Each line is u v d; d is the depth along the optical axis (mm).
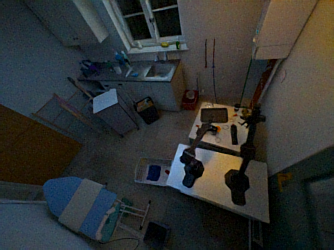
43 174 2446
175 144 2447
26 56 2196
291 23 1094
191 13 1743
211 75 2436
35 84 2328
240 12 1591
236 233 1602
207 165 1366
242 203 1086
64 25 2194
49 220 1362
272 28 1150
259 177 1201
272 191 1184
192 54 2209
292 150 945
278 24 1120
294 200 852
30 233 1078
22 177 2206
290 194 899
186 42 2074
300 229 772
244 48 1891
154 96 2576
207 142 1431
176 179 1364
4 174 2026
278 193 1078
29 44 2210
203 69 2384
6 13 1967
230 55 2030
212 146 1454
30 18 2190
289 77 1176
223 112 1584
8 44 2021
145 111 2502
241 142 1341
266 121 1571
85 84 3104
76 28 2173
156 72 2584
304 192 787
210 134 1472
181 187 1311
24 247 916
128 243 1463
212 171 1323
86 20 2001
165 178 2148
